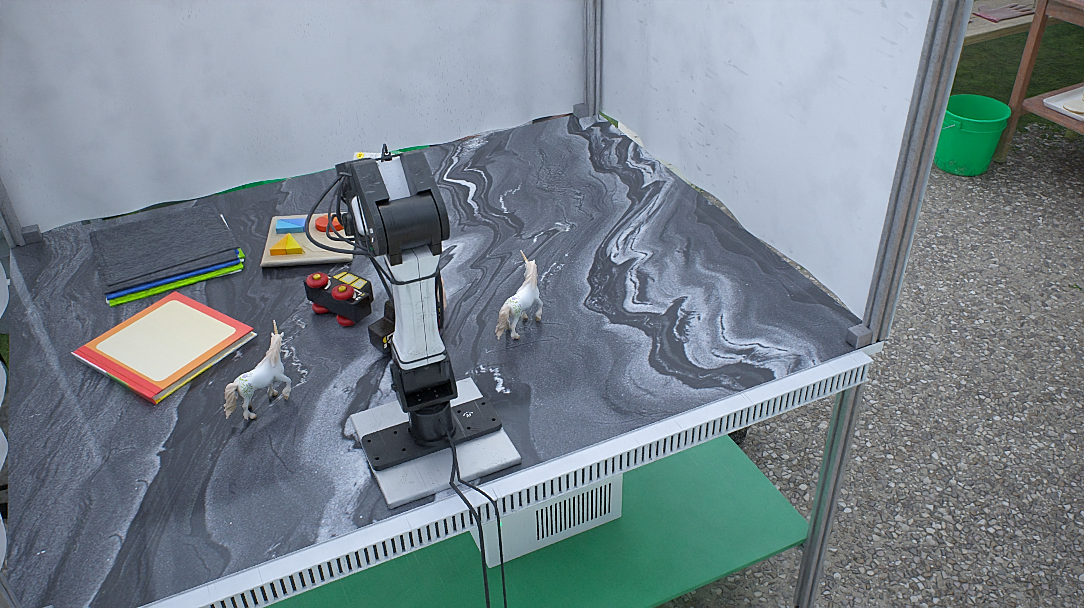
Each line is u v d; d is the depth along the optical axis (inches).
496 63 84.44
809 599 76.94
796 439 94.97
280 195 78.93
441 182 79.95
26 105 70.14
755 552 72.50
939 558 82.42
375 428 54.53
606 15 84.37
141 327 62.96
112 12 68.94
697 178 77.66
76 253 72.32
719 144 73.58
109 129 73.27
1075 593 79.06
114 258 69.54
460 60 82.92
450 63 82.42
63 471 53.16
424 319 47.91
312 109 79.12
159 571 47.20
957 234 125.63
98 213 76.47
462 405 55.34
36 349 62.52
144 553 48.17
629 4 80.44
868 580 80.75
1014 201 132.26
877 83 56.09
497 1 81.25
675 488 78.14
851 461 92.25
